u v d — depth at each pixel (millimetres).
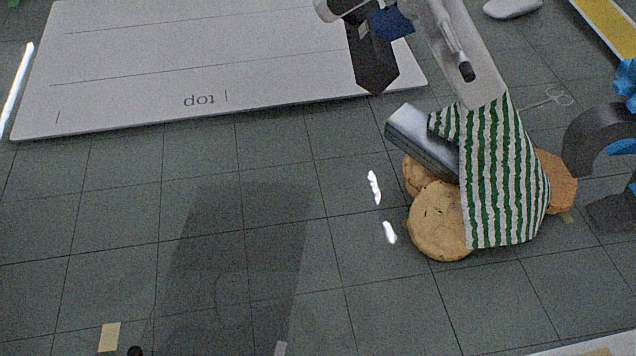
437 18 394
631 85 503
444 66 414
